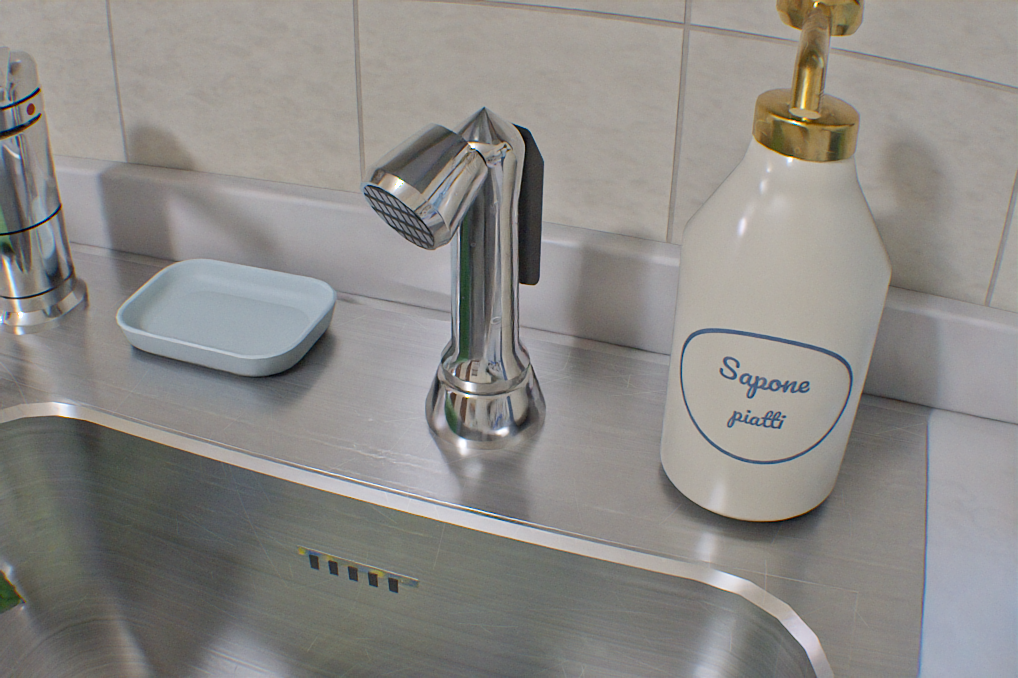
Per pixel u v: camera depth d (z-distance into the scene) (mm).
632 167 442
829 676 309
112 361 450
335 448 403
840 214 307
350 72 460
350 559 405
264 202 492
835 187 306
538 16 417
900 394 434
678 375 357
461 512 375
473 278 374
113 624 490
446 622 405
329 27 450
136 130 520
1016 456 404
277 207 491
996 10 347
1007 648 315
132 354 455
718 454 352
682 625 365
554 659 396
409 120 465
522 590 382
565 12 412
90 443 429
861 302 312
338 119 476
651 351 468
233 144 504
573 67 425
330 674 451
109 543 460
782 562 352
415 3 431
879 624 325
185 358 443
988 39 355
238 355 429
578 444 407
